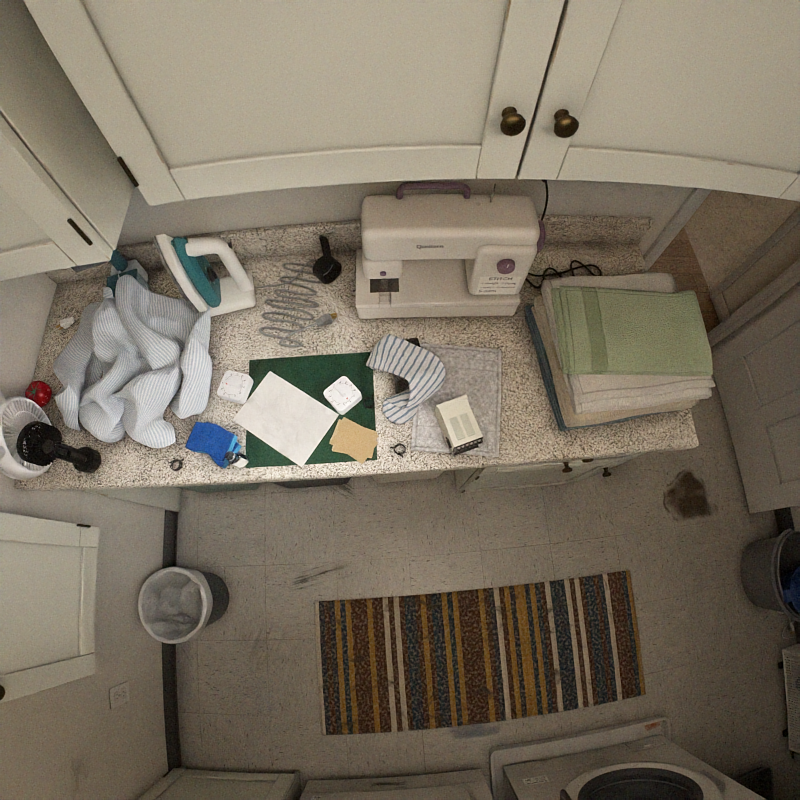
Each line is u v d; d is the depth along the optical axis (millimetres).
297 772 1456
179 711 1526
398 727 1540
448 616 1684
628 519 1826
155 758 1306
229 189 556
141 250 1042
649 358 865
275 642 1637
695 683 1596
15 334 951
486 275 938
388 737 1530
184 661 1594
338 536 1782
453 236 837
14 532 758
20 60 329
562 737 1516
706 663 1622
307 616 1675
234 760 1474
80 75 357
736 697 1568
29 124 365
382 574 1737
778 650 1629
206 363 956
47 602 829
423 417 997
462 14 368
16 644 710
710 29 363
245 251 1105
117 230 563
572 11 356
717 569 1755
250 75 411
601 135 518
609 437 995
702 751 1496
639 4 348
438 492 1851
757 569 1635
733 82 423
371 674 1605
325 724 1536
